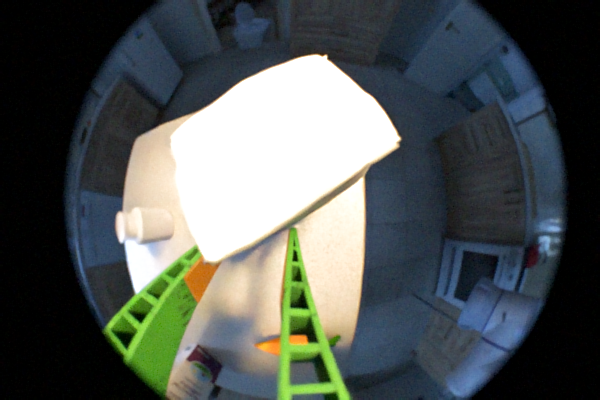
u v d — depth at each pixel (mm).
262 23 804
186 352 93
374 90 1118
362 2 365
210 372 87
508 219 345
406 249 973
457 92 1316
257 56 1065
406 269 955
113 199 365
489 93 703
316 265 185
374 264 938
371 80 1135
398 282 938
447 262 873
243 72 1023
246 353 149
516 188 283
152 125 747
